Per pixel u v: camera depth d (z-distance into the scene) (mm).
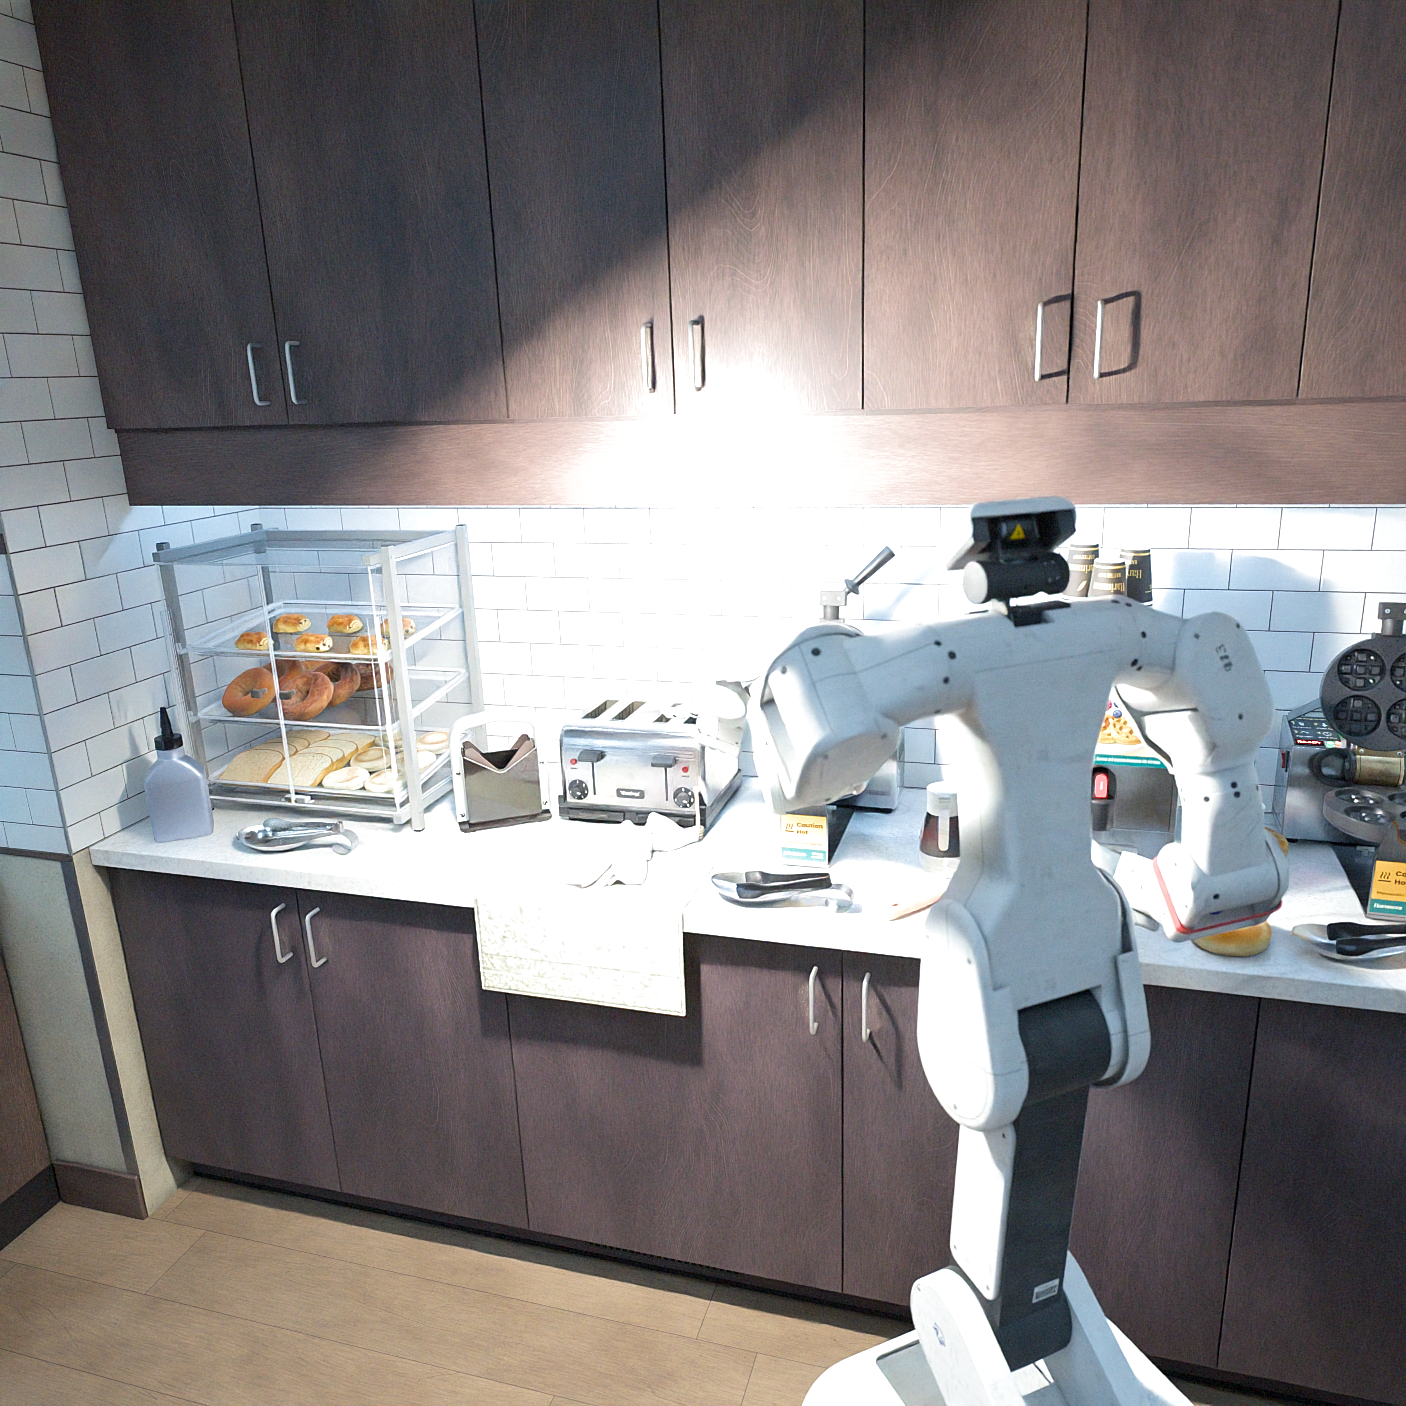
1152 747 1356
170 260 2087
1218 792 1277
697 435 1917
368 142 1914
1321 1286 1775
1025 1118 1266
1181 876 1326
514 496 2047
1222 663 1241
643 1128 2078
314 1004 2229
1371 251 1545
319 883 2099
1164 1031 1732
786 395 1830
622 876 1994
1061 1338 1406
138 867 2222
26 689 2122
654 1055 2024
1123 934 1292
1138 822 1885
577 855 2093
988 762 1193
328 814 2376
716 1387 1991
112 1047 2335
